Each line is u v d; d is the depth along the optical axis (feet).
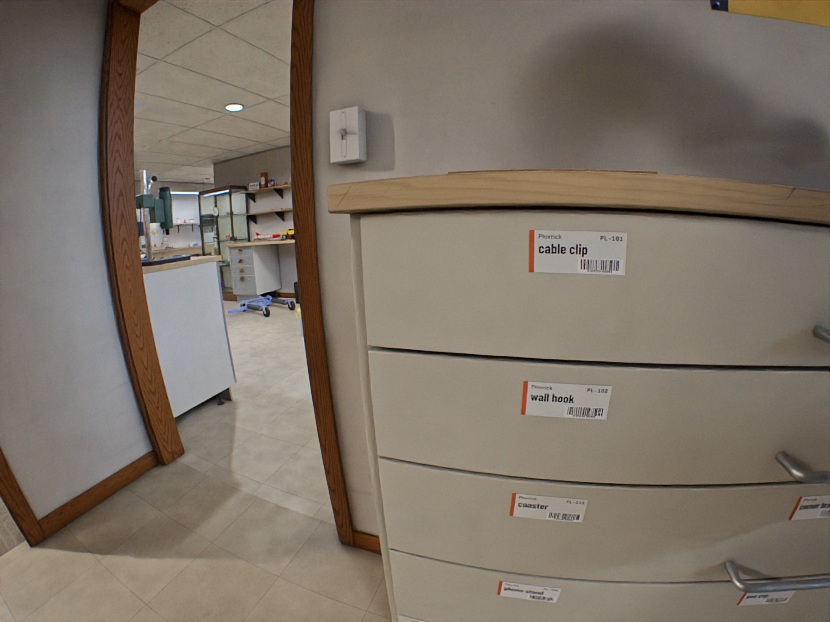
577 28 1.735
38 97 2.444
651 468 0.805
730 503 0.743
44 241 2.820
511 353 0.863
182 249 19.452
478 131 2.088
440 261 0.868
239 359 8.850
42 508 2.582
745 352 0.671
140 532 3.029
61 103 2.719
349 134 2.224
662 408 0.768
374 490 1.191
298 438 5.366
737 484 0.742
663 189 0.648
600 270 0.754
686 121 1.668
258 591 2.611
